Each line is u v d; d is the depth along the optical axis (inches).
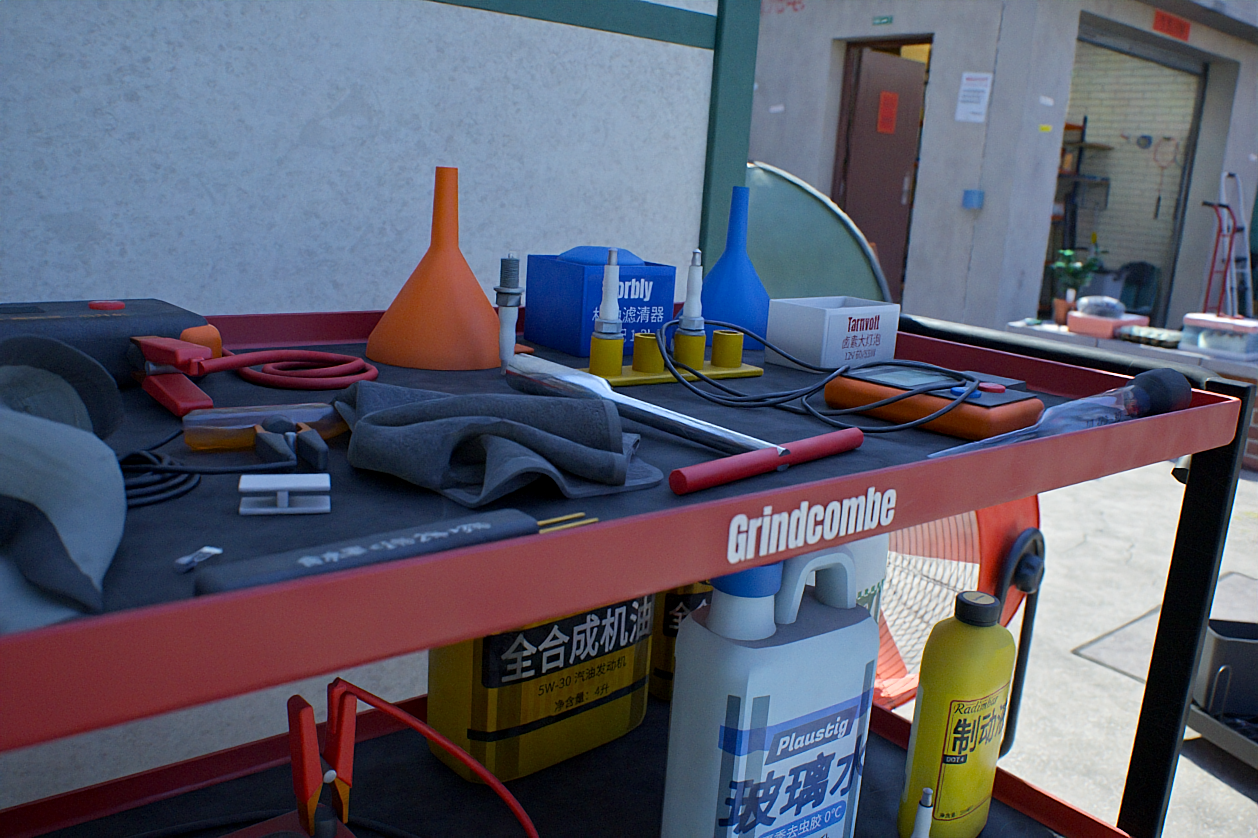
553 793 32.35
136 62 33.02
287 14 35.65
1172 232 342.52
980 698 29.31
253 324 29.39
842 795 27.38
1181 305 333.01
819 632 25.70
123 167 33.47
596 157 45.09
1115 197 356.38
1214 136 320.11
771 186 201.67
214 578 11.89
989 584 61.35
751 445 20.63
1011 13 244.17
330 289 38.85
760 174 203.13
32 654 9.58
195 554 13.92
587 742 34.44
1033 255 260.43
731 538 15.32
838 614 26.85
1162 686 29.42
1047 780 71.64
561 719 33.35
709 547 15.10
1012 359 32.05
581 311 31.10
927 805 27.90
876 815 32.32
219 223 35.78
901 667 68.05
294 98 36.45
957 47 256.26
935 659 29.48
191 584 13.18
